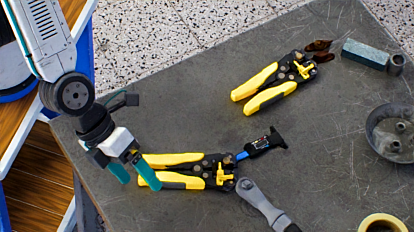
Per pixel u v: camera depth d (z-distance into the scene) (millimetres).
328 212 1935
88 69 2444
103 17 3215
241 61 2122
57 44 1603
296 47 2155
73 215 2672
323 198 1951
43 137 2770
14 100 2026
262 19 3266
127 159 1673
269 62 2126
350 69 2133
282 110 2060
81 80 1628
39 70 1602
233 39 2153
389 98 2099
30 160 2726
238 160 1978
